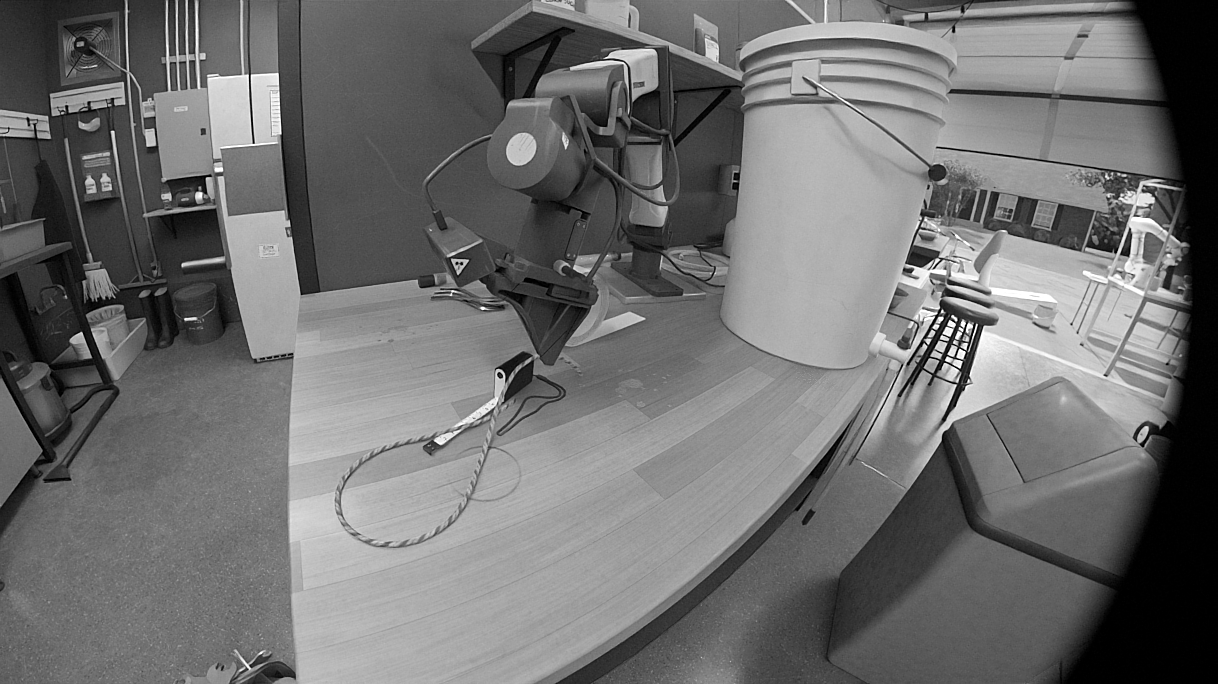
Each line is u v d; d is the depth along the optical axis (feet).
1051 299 6.543
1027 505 0.807
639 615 0.541
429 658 0.483
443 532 0.754
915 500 1.737
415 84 2.136
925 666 1.079
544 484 0.892
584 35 1.808
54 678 1.293
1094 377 3.476
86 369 5.162
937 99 0.817
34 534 2.372
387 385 1.328
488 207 2.615
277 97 5.325
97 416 4.362
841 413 1.013
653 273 2.264
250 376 6.153
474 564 0.675
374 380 1.356
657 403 1.199
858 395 1.090
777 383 1.242
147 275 7.110
